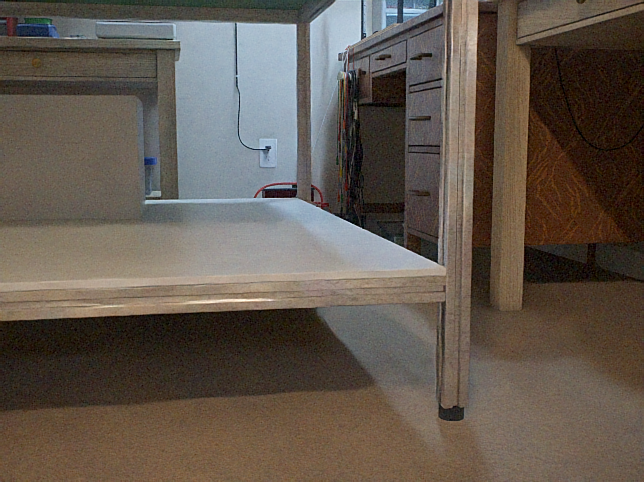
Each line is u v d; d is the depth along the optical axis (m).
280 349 1.504
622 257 2.322
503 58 1.772
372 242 1.352
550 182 1.955
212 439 1.053
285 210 1.966
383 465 0.968
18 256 1.198
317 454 1.002
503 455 0.998
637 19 1.382
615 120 1.968
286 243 1.341
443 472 0.948
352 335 1.611
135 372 1.357
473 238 1.934
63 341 1.567
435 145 1.980
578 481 0.922
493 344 1.538
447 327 1.098
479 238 1.938
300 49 2.306
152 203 2.191
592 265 2.370
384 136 3.103
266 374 1.344
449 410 1.118
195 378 1.323
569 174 1.963
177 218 1.771
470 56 1.052
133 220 1.729
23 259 1.167
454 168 1.069
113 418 1.133
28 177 1.719
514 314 1.801
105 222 1.689
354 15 3.016
